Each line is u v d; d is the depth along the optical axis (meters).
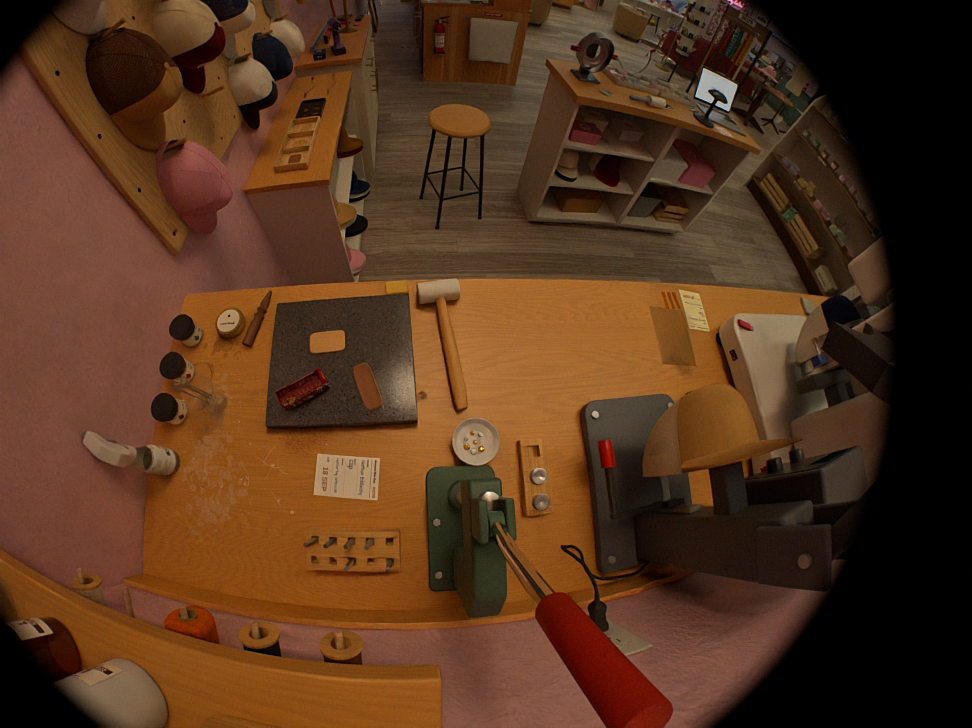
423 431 0.588
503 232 1.946
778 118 3.332
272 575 0.485
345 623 0.408
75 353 0.402
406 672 0.131
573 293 0.698
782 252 1.964
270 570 0.488
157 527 0.509
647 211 1.833
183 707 0.106
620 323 0.667
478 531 0.296
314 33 1.584
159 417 0.537
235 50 0.770
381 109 2.579
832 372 0.391
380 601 0.470
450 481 0.537
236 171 0.945
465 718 0.195
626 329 0.660
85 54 0.289
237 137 0.921
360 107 1.619
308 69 1.377
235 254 0.982
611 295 0.696
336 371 0.605
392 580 0.485
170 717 0.101
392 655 0.328
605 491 0.510
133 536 0.475
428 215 2.008
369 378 0.596
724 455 0.292
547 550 0.495
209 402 0.596
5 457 0.251
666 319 0.669
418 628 0.404
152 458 0.484
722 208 2.136
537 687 0.228
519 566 0.209
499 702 0.214
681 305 0.684
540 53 3.308
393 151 2.297
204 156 0.606
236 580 0.478
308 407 0.578
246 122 0.929
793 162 1.768
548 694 0.212
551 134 1.474
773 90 2.324
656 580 0.408
